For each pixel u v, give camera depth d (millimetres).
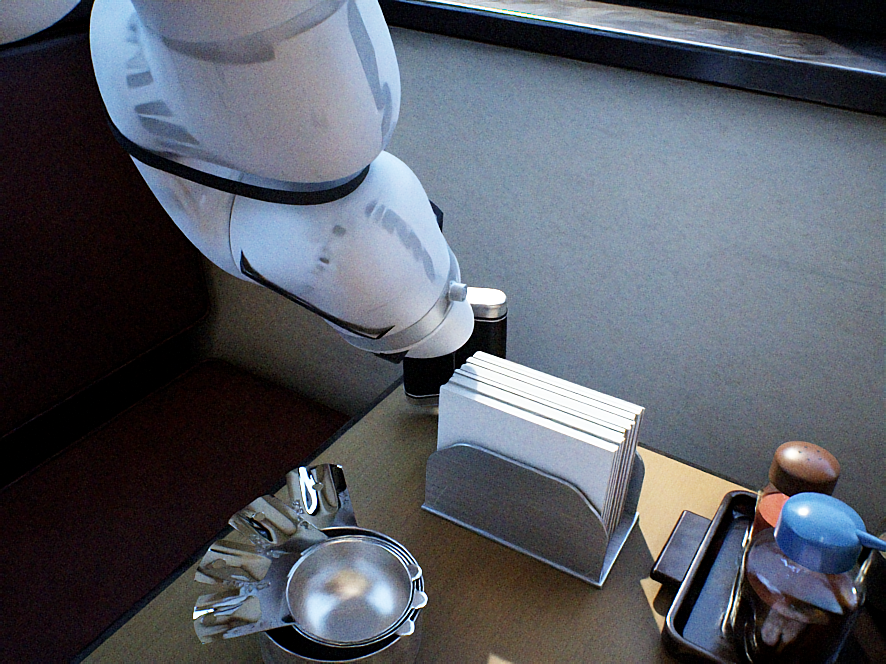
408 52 792
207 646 436
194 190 368
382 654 378
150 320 1019
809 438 745
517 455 468
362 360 1024
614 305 793
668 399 808
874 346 678
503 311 548
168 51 278
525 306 851
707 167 686
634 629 454
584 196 759
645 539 510
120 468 945
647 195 725
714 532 494
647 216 734
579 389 478
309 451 987
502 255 838
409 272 385
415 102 813
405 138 838
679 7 728
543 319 846
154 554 855
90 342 951
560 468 456
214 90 283
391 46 313
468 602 466
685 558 476
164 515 896
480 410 467
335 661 370
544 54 689
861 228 642
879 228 635
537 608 464
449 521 517
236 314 1120
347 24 281
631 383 823
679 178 703
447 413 482
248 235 380
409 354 484
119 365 1004
